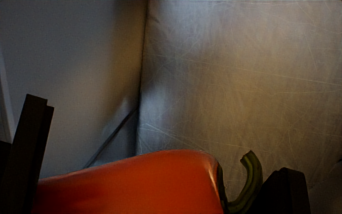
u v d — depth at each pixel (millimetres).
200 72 301
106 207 137
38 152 123
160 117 344
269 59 271
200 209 136
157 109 340
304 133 291
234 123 314
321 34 246
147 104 342
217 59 288
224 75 293
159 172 141
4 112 218
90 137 310
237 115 308
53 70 239
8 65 206
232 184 352
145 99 340
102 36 266
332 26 240
